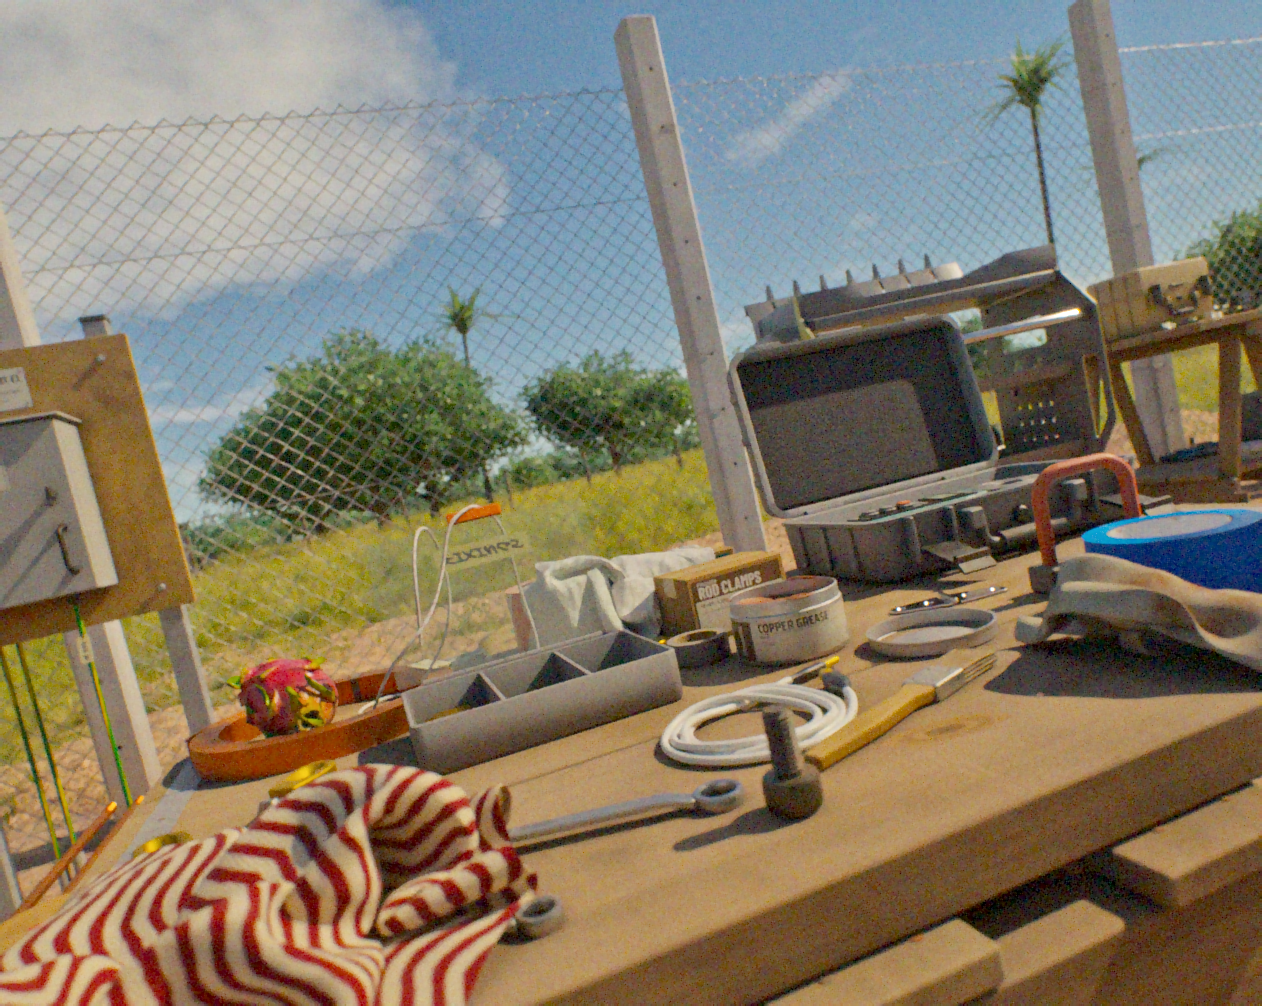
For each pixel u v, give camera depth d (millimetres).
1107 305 2864
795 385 1129
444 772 583
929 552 847
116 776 2376
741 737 529
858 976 341
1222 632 461
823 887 344
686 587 797
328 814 377
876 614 770
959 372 1189
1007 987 345
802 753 481
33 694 1860
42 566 1707
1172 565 578
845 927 347
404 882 377
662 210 2884
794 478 1107
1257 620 450
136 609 1888
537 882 372
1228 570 569
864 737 468
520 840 430
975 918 544
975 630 606
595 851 415
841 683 554
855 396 1147
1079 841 384
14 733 4610
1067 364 2029
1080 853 384
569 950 333
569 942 339
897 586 869
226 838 439
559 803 487
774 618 663
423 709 702
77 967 348
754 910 336
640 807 432
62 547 1683
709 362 2923
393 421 32021
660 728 582
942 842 361
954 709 497
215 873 371
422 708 702
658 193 2882
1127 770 392
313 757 681
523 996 310
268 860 375
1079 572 515
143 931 401
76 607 1794
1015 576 798
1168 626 477
